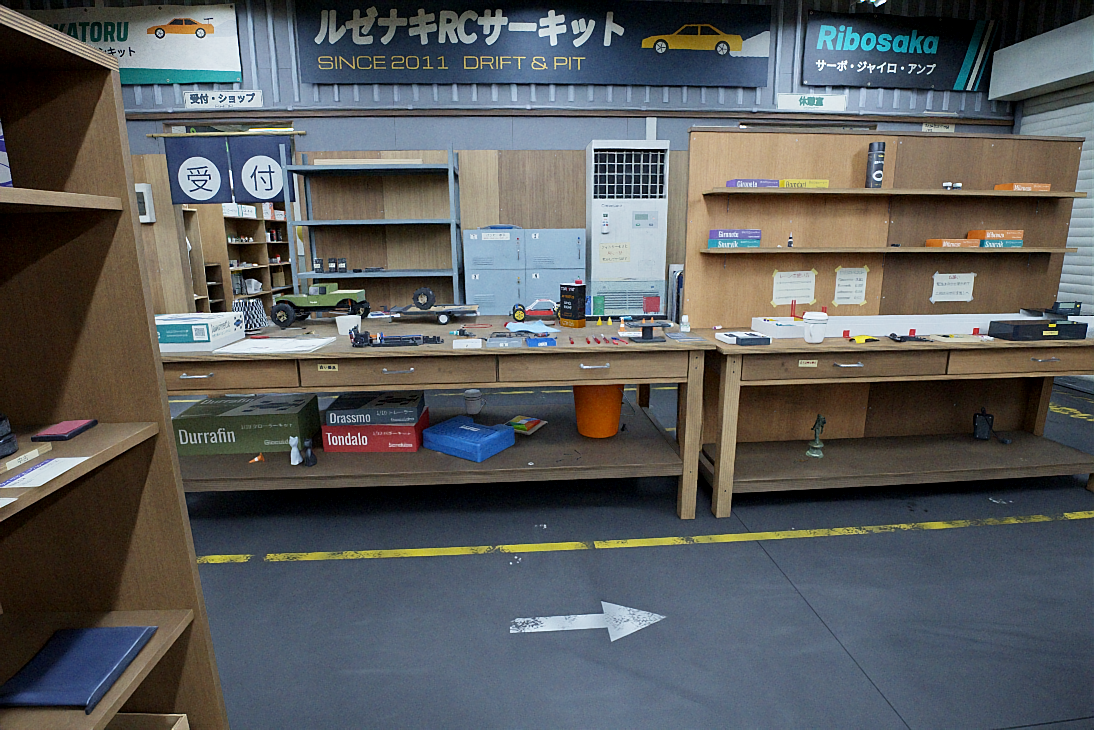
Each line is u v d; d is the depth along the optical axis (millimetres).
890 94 4361
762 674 1417
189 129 6294
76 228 792
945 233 2503
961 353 2147
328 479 2093
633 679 1410
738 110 4259
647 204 4100
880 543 2019
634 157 4116
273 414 2283
